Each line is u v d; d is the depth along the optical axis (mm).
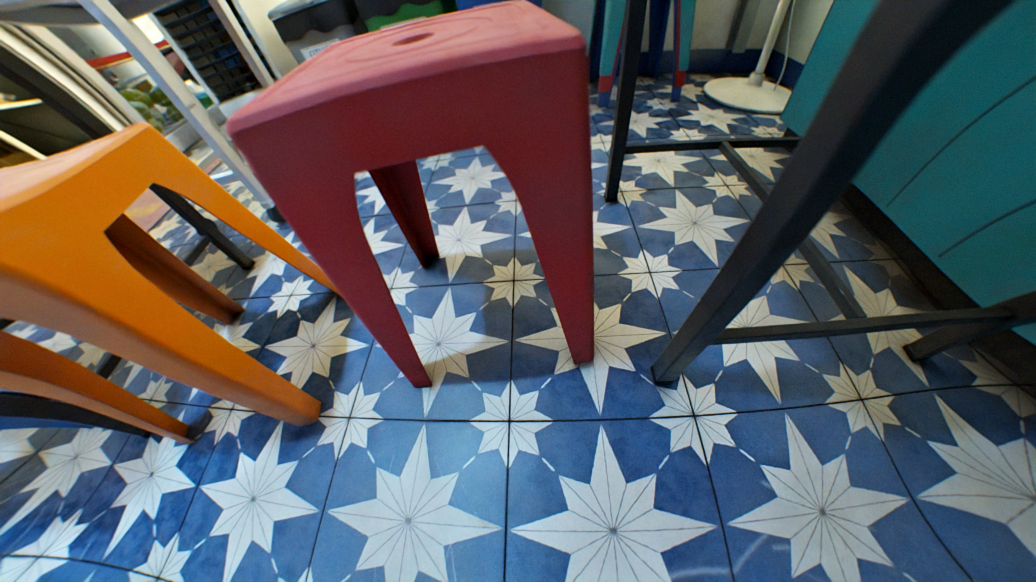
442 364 535
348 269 286
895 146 489
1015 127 341
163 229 1087
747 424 403
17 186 217
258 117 175
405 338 389
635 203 736
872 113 118
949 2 85
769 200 194
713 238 631
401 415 487
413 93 179
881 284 498
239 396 387
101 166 258
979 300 380
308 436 481
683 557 324
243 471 453
